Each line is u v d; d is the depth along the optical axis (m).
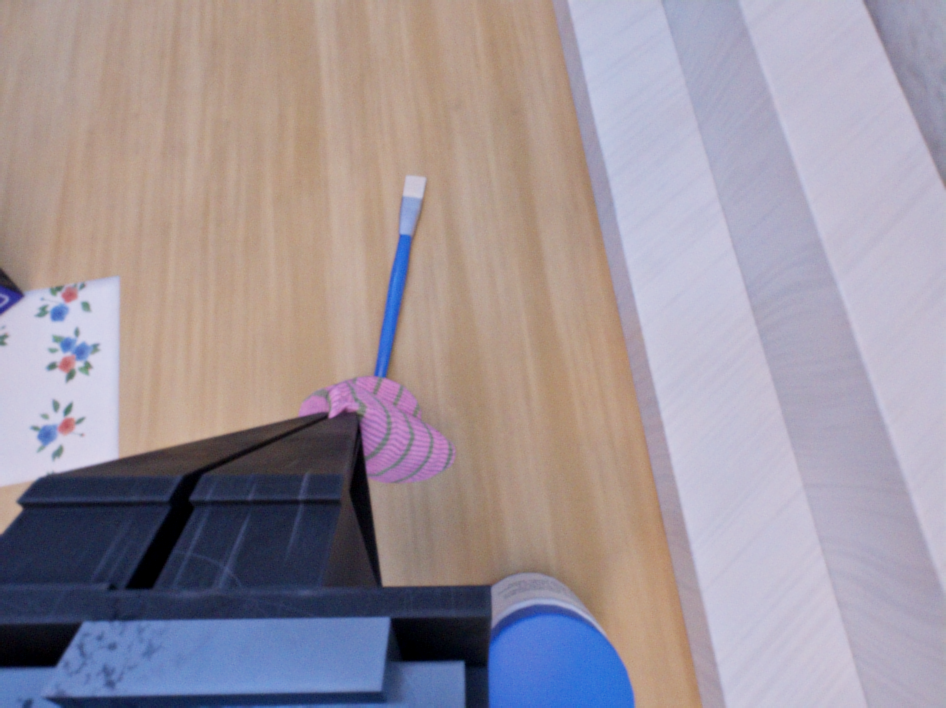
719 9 0.285
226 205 0.347
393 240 0.339
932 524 0.193
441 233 0.340
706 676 0.251
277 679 0.053
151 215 0.346
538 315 0.323
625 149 0.317
